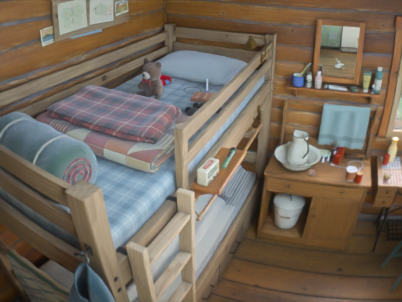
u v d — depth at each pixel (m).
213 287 1.733
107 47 2.182
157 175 1.186
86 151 1.025
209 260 1.710
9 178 0.859
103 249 0.702
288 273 1.883
